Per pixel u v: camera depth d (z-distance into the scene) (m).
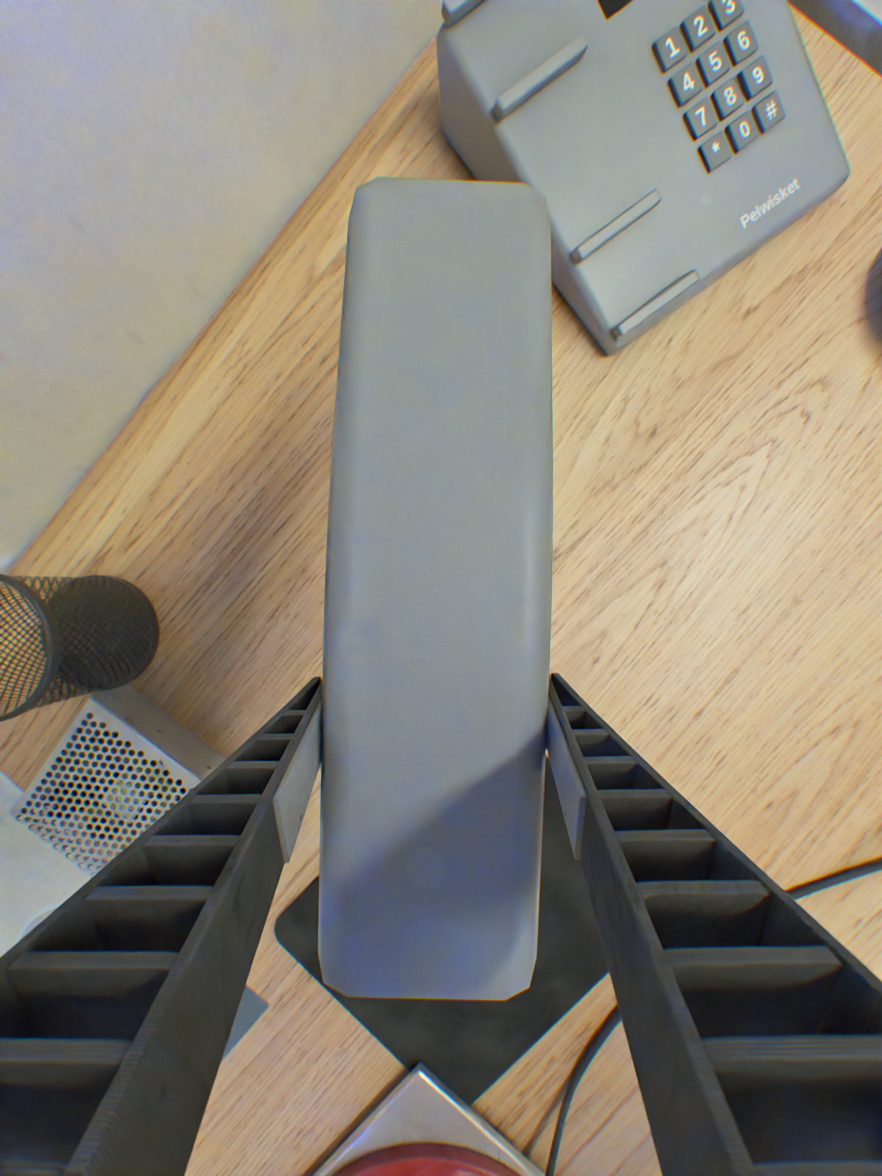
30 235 0.243
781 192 0.322
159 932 0.064
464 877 0.099
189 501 0.365
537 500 0.099
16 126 0.211
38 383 0.297
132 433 0.366
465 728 0.097
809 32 0.343
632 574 0.354
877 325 0.345
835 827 0.351
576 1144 0.361
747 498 0.350
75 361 0.307
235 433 0.363
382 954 0.100
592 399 0.353
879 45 0.361
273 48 0.275
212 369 0.363
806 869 0.352
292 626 0.363
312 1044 0.367
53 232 0.250
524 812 0.099
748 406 0.349
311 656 0.363
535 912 0.103
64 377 0.308
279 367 0.361
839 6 0.359
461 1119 0.351
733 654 0.352
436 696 0.097
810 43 0.343
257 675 0.365
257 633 0.365
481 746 0.097
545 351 0.105
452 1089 0.360
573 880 0.354
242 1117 0.370
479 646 0.096
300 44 0.286
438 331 0.103
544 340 0.105
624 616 0.354
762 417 0.348
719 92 0.302
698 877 0.071
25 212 0.235
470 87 0.292
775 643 0.350
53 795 0.333
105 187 0.255
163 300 0.328
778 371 0.348
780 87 0.308
